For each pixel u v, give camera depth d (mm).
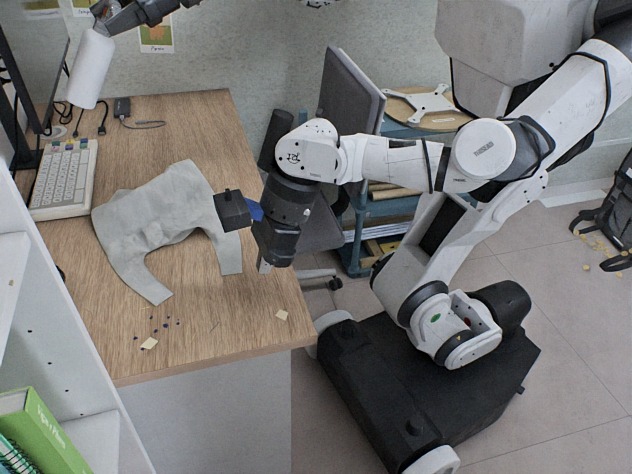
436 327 1088
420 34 1636
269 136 712
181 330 799
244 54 1507
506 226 2240
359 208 1690
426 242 1076
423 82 1767
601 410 1528
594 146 2262
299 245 1406
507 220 2276
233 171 1177
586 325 1795
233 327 808
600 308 1864
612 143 2285
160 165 1185
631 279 1996
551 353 1690
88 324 802
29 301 496
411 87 1720
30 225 442
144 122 1345
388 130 1485
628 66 548
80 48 732
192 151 1242
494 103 774
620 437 1461
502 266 2027
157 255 936
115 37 1369
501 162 581
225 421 965
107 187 1105
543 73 672
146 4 713
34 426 416
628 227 2045
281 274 909
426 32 1637
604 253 2110
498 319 1376
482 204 2318
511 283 1454
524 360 1460
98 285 870
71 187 1050
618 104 577
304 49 1552
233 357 774
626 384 1605
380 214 1720
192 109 1427
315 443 1408
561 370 1637
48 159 1133
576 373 1630
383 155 652
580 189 2464
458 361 1305
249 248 962
